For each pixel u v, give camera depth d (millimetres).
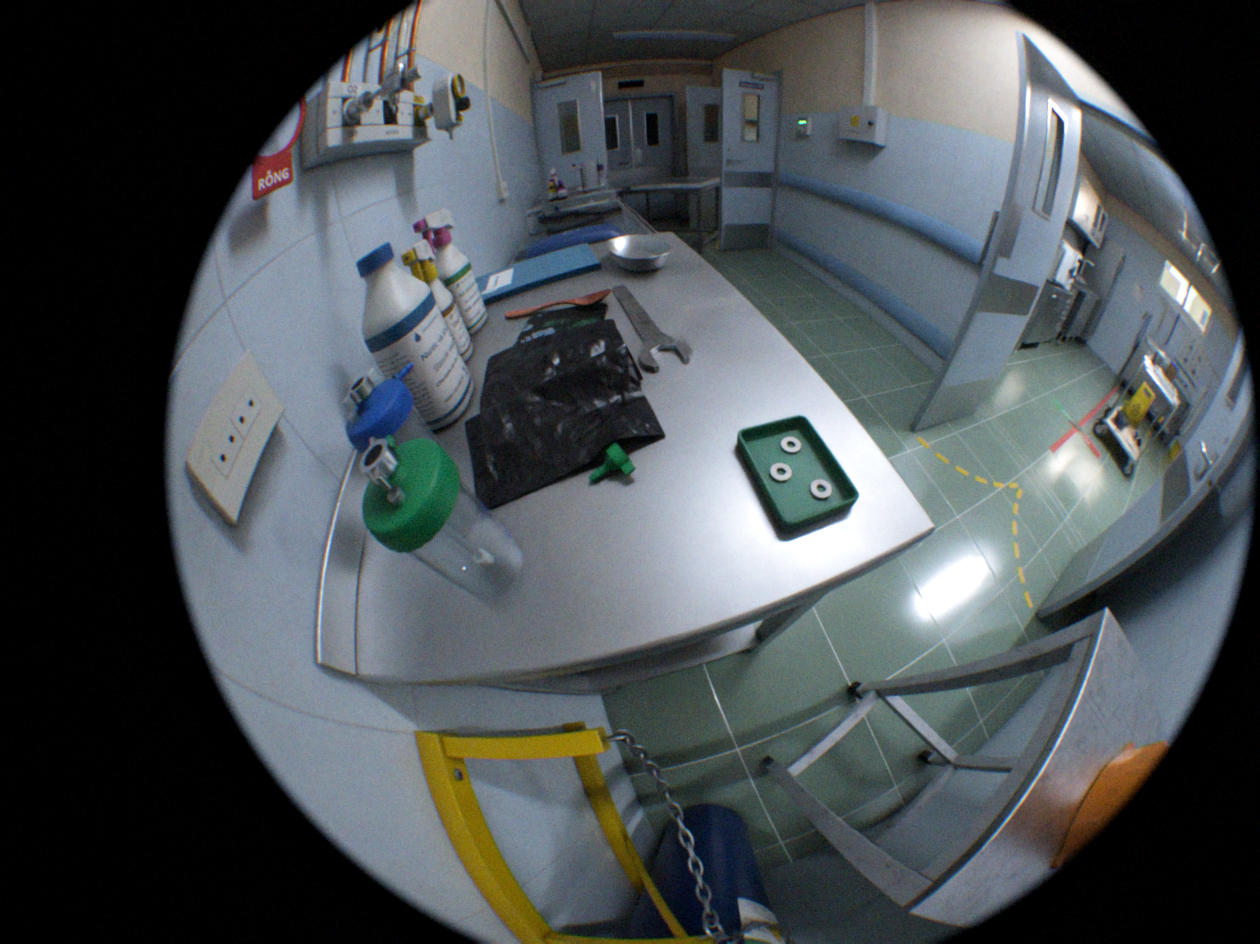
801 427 316
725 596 222
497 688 388
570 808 342
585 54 1635
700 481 283
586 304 473
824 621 1009
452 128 264
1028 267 851
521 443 297
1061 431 1598
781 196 2739
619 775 632
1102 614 169
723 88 1789
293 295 122
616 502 270
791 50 1373
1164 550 432
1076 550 1039
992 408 1699
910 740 703
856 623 996
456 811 124
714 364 384
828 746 602
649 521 259
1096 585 602
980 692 756
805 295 2495
